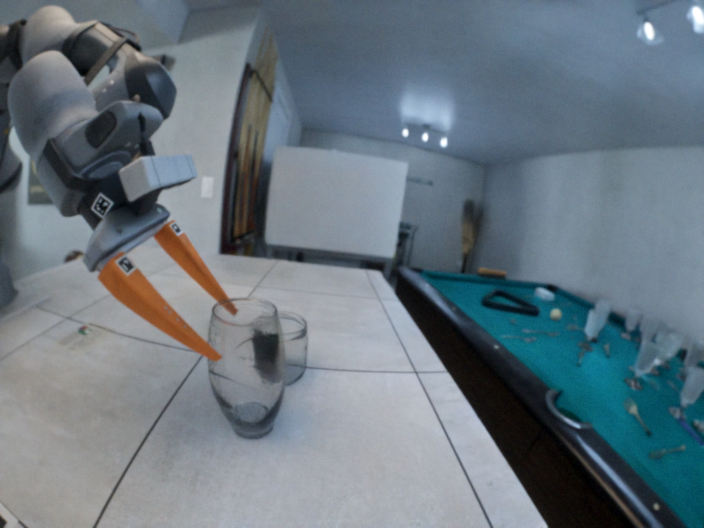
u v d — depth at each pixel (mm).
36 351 231
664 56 438
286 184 1836
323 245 1986
